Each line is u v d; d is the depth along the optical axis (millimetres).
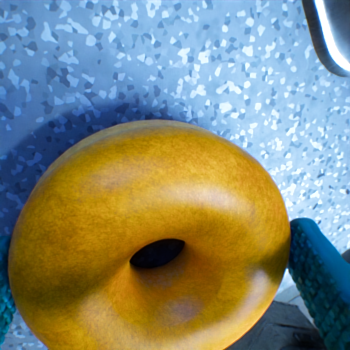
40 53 85
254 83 105
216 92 103
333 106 118
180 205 71
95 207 67
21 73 85
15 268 73
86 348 82
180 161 69
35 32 82
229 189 74
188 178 70
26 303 75
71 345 81
